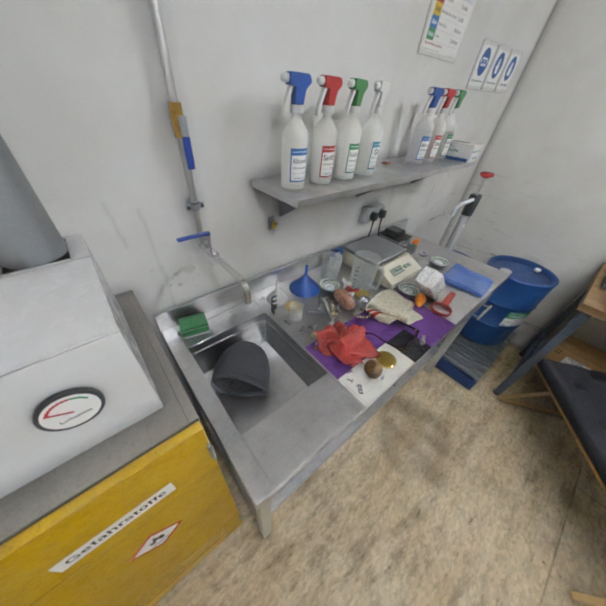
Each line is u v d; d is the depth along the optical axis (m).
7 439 0.332
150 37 0.511
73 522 0.383
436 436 1.547
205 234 0.730
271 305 0.989
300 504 1.263
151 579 0.763
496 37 1.203
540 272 1.772
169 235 0.750
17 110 0.458
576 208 1.588
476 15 1.043
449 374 1.874
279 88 0.718
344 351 0.806
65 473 0.403
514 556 1.153
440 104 1.022
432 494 1.320
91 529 0.423
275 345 1.061
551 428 1.619
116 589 0.634
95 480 0.398
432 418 1.633
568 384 1.324
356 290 1.048
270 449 0.627
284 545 1.146
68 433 0.386
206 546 0.969
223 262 0.706
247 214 0.878
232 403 0.898
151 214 0.689
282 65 0.691
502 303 1.733
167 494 0.525
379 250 1.250
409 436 1.540
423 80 1.056
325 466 1.396
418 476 1.380
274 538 1.163
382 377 0.774
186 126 0.577
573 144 1.501
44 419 0.340
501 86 1.470
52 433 0.369
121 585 0.640
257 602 1.016
